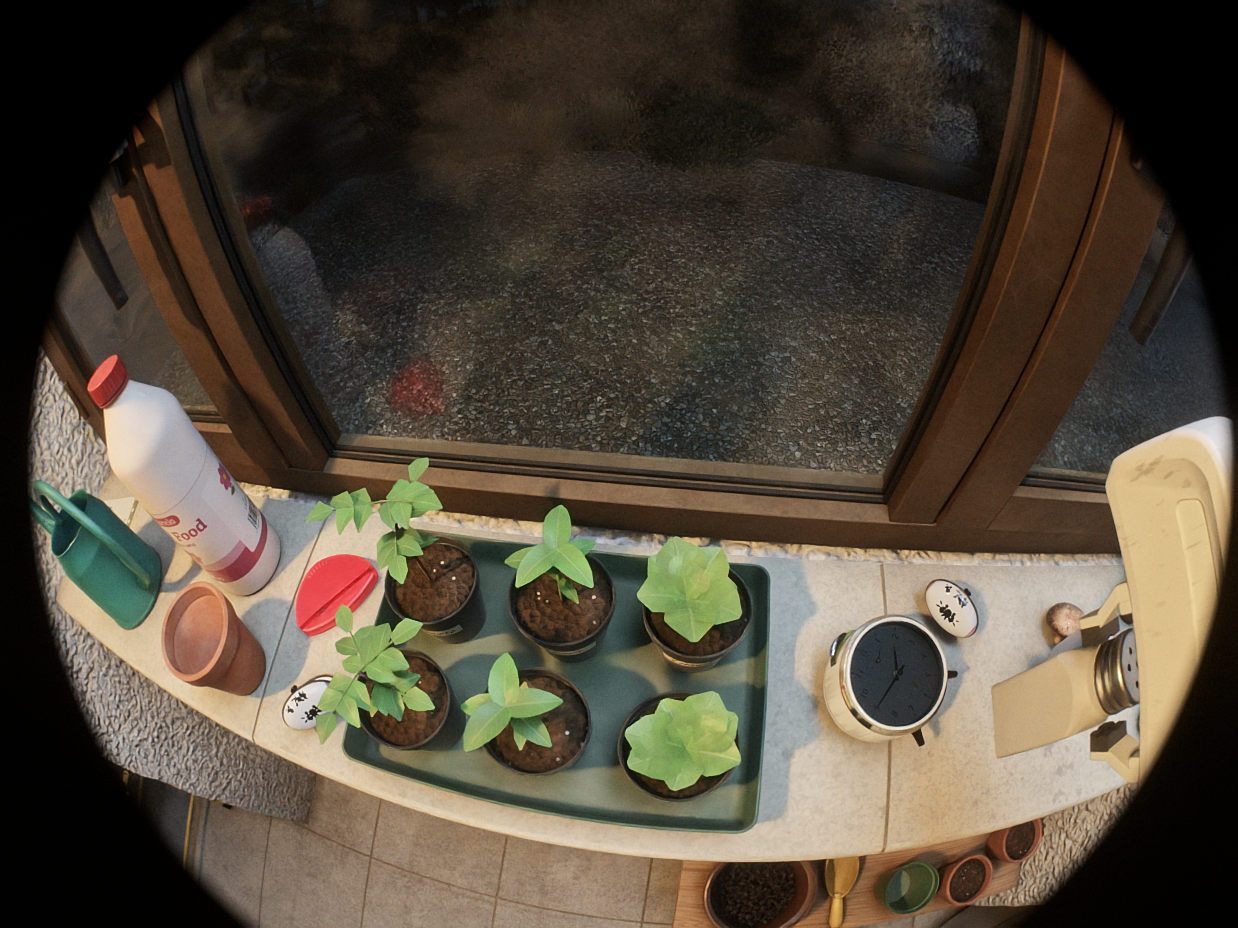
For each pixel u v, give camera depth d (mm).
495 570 443
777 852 299
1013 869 535
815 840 301
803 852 296
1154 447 124
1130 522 142
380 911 858
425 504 284
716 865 583
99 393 236
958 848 594
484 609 407
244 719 349
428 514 509
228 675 325
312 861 917
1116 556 432
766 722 362
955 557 458
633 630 409
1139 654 131
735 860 300
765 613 384
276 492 530
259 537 416
